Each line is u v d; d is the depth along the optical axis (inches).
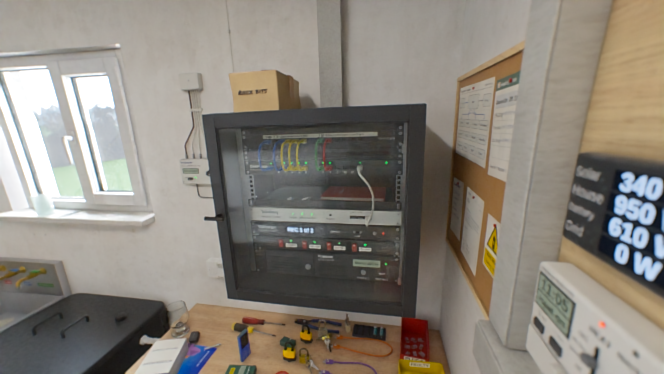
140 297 59.87
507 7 23.14
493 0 26.15
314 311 51.61
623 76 11.22
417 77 38.41
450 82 37.75
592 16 12.09
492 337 17.59
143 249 56.28
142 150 50.38
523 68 14.84
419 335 46.15
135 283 59.13
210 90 44.90
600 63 12.36
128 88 49.83
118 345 45.93
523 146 14.67
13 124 58.21
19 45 49.93
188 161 47.28
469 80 32.01
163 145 49.23
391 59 38.49
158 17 43.60
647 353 8.68
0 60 53.71
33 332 48.61
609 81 11.85
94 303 56.56
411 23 36.92
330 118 26.01
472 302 30.56
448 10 35.74
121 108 50.17
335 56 37.78
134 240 56.16
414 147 25.15
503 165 22.58
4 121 57.30
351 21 38.29
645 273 9.21
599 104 12.32
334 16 36.56
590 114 12.80
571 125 13.19
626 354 9.29
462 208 34.17
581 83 12.72
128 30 45.15
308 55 40.55
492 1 26.38
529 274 15.31
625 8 11.30
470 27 32.86
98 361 42.86
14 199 60.91
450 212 40.24
